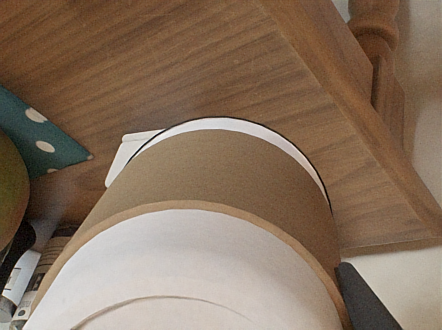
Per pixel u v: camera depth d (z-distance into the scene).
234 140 0.118
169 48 0.269
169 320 0.060
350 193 0.337
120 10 0.256
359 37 0.457
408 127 0.462
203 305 0.060
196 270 0.060
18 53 0.299
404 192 0.326
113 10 0.257
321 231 0.093
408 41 0.527
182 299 0.060
